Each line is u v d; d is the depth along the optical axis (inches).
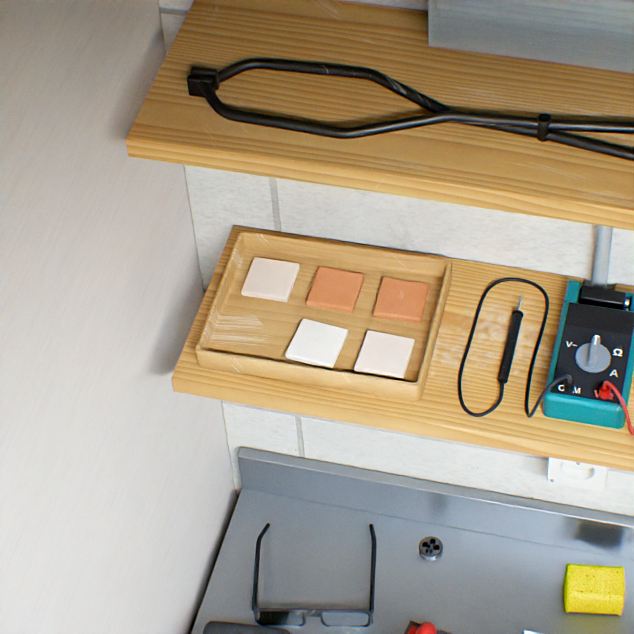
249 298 66.52
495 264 67.28
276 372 63.47
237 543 81.07
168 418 71.55
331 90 55.83
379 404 62.80
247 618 78.18
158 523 72.45
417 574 79.29
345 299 65.79
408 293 65.82
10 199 51.13
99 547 64.90
